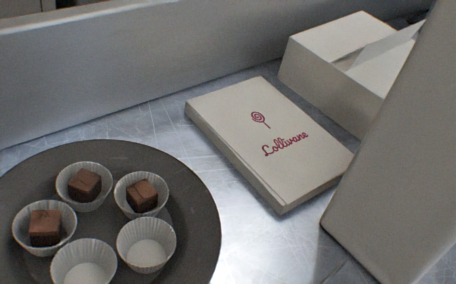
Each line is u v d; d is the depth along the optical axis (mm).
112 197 394
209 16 480
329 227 407
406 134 310
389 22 783
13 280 314
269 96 526
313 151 468
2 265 320
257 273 369
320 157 463
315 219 423
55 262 320
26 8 1535
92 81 431
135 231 360
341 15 662
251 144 458
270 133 477
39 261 338
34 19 361
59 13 375
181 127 483
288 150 462
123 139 454
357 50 551
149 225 362
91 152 412
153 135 466
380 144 330
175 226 381
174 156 450
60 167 394
